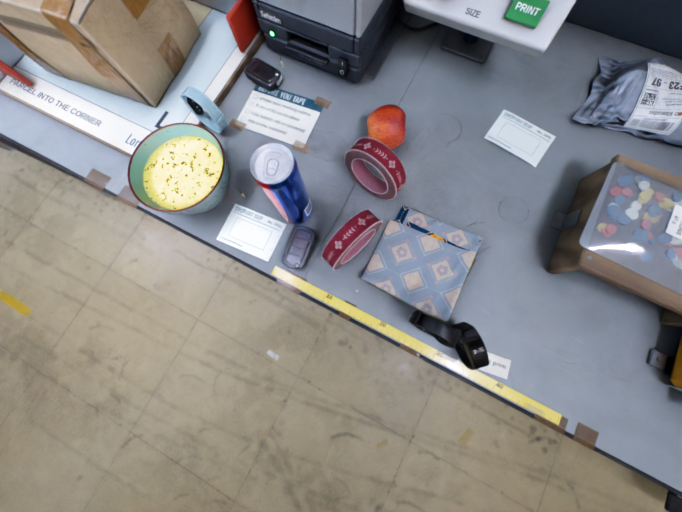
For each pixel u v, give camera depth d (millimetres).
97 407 1204
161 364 1231
